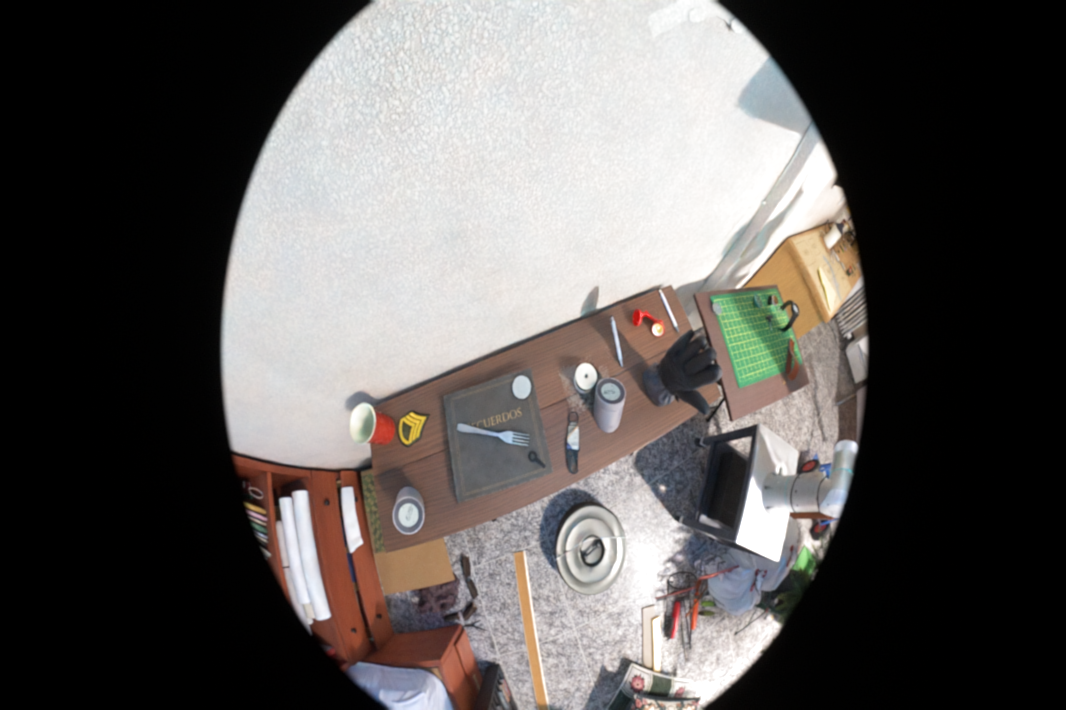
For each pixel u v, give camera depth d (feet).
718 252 2.504
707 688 2.663
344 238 0.873
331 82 0.431
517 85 0.720
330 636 2.034
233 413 1.151
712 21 0.570
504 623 3.437
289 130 0.437
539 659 3.190
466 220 1.113
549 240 1.449
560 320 2.387
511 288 1.686
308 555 2.266
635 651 3.198
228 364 0.844
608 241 1.665
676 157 1.215
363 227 0.888
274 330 0.968
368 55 0.441
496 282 1.572
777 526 2.277
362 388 1.901
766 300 2.613
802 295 2.901
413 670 2.216
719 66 0.759
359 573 3.024
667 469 4.263
